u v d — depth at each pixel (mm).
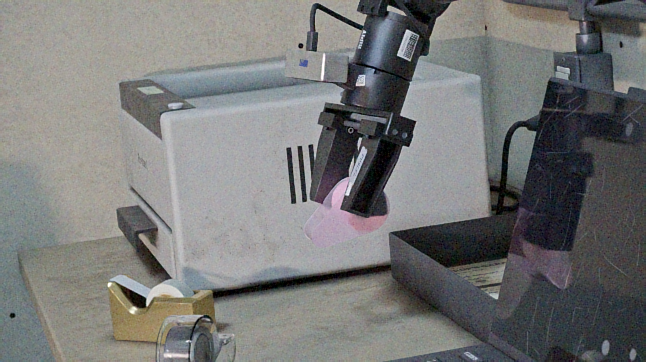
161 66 2012
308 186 1663
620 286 1161
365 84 1434
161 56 2010
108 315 1632
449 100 1690
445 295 1510
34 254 1940
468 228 1693
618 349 1148
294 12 2048
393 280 1669
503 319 1336
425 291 1569
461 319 1474
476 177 1713
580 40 1765
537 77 1970
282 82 1974
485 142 1711
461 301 1467
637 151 1172
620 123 1203
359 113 1456
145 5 1994
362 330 1499
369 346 1447
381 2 1428
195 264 1643
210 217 1639
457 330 1472
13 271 2004
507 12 2036
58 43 1973
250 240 1655
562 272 1250
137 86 1861
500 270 1645
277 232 1662
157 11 2000
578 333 1208
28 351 2026
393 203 1692
